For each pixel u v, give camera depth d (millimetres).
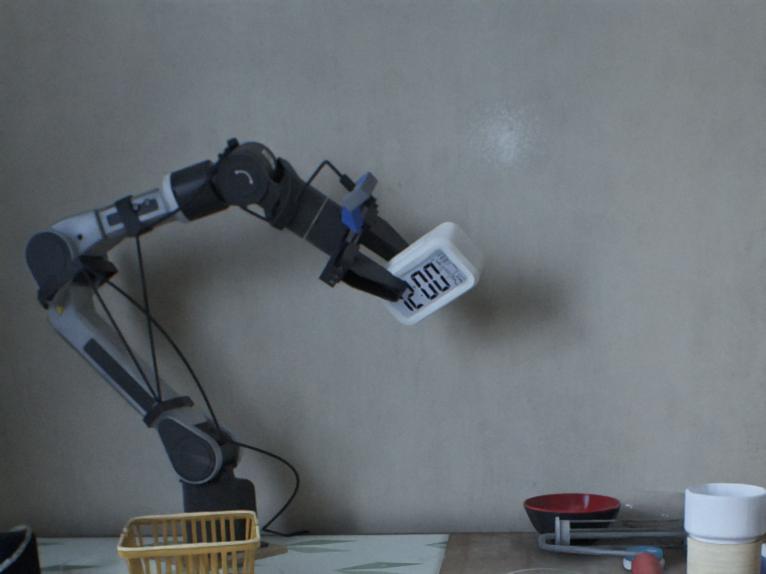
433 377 1460
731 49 1351
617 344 1444
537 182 1395
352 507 1507
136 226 1266
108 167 1400
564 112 1373
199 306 1442
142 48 1364
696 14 1342
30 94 1380
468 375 1458
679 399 1461
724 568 1071
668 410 1465
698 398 1460
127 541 1124
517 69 1362
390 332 1446
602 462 1485
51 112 1385
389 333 1446
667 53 1354
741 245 1410
